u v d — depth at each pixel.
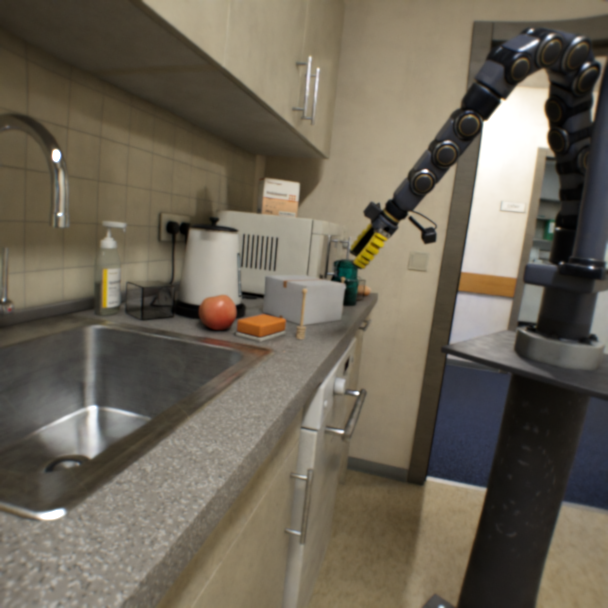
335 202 1.866
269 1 0.934
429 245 1.791
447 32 1.649
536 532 0.811
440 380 1.850
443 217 1.761
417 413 1.909
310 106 1.359
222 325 0.876
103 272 0.899
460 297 3.840
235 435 0.463
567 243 0.761
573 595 1.355
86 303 0.953
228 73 0.824
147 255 1.170
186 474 0.382
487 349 0.836
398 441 1.951
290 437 0.767
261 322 0.856
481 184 3.659
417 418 1.902
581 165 0.723
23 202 0.767
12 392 0.668
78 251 0.926
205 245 0.970
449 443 2.383
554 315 0.783
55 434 0.723
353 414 1.014
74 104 0.843
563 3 1.534
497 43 1.623
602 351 0.768
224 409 0.524
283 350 0.798
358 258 0.770
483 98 0.633
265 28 0.939
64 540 0.282
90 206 0.940
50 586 0.248
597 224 0.660
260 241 1.317
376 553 1.481
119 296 0.953
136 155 1.065
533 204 3.564
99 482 0.348
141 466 0.386
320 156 1.657
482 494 1.903
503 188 3.618
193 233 0.985
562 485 0.802
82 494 0.329
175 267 1.314
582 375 0.713
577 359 0.745
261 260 1.325
